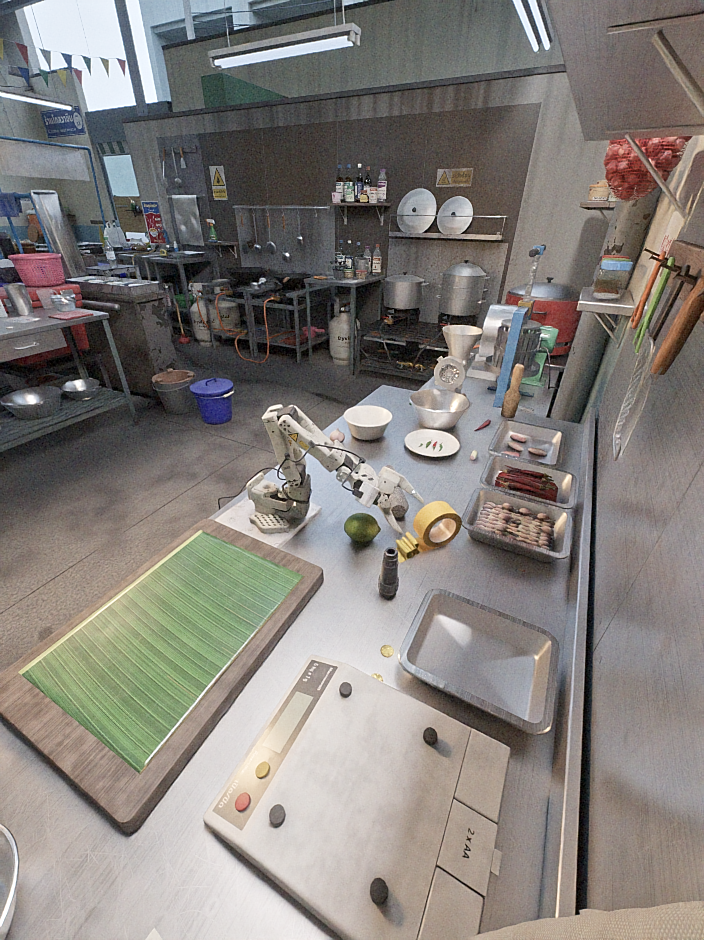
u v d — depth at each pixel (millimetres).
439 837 383
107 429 2936
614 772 354
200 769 462
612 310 1102
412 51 4205
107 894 377
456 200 3380
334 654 584
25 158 4295
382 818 395
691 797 240
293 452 741
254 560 698
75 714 482
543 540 757
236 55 2935
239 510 844
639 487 537
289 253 4295
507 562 742
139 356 3159
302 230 4164
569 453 1083
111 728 470
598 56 386
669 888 235
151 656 545
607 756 379
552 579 708
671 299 499
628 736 348
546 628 624
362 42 4366
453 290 3339
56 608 1617
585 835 384
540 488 881
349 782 419
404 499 828
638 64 405
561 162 2977
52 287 2795
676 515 387
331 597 670
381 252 3897
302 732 461
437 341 3370
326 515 851
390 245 3823
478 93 3013
